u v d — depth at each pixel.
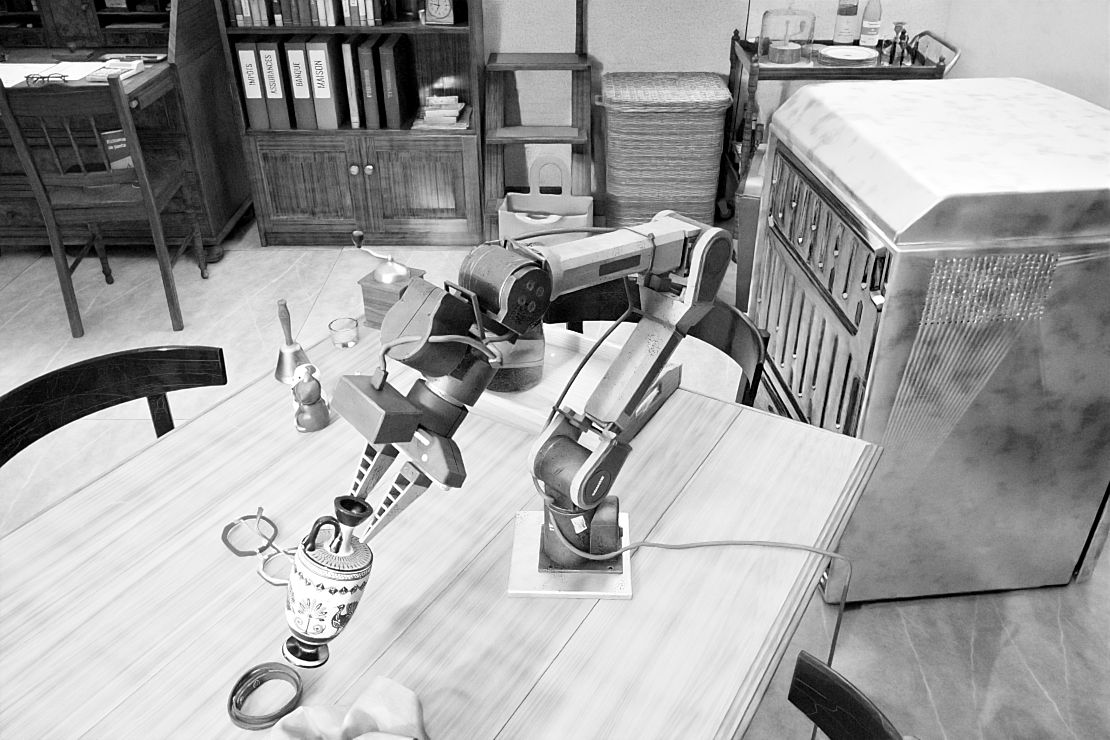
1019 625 2.000
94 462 2.517
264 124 3.491
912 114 1.926
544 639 1.001
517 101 3.755
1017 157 1.689
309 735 0.869
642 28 3.598
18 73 3.125
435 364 0.795
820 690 0.961
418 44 3.603
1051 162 1.665
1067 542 1.980
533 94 3.739
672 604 1.044
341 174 3.558
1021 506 1.910
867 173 1.735
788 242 2.163
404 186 3.577
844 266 1.815
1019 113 1.928
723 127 3.400
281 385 1.443
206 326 3.172
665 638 1.001
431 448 0.825
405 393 1.421
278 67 3.381
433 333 0.774
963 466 1.835
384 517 0.844
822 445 1.300
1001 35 3.237
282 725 0.854
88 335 3.123
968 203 1.546
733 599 1.050
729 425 1.343
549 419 1.053
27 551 1.124
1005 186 1.562
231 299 3.345
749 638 1.000
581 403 1.378
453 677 0.958
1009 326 1.669
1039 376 1.736
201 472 1.256
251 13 3.301
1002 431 1.798
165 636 1.008
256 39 3.403
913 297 1.616
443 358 0.794
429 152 3.511
